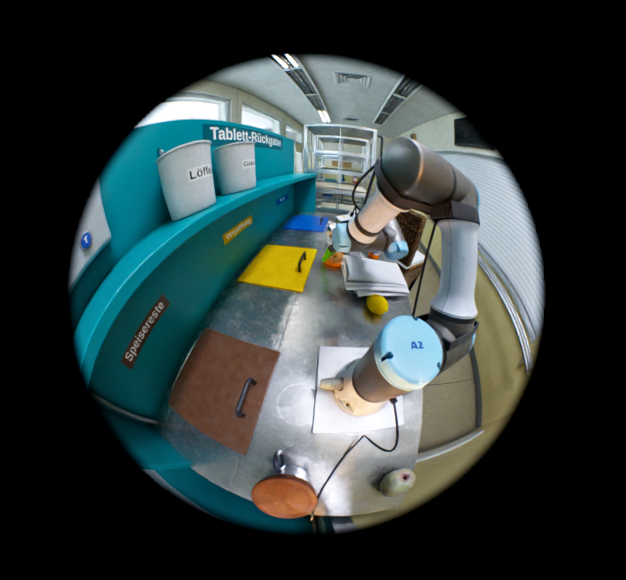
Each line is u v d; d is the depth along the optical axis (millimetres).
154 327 239
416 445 168
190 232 169
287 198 910
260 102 1311
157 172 143
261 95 1087
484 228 886
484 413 400
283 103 1604
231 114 1048
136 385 155
